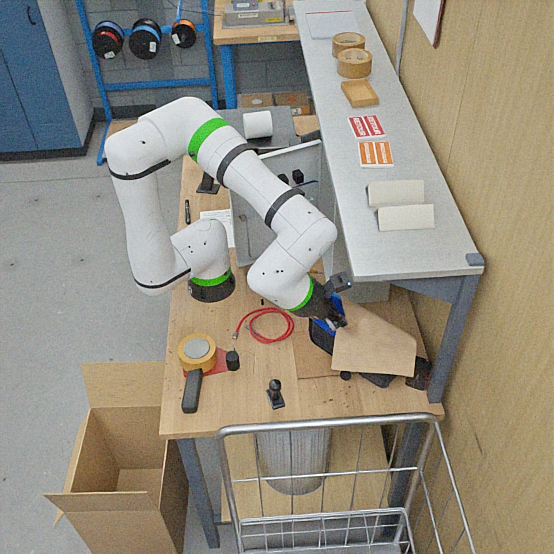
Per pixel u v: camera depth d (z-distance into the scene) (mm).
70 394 2664
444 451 1355
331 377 1601
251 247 1874
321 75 1773
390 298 1801
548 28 906
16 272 3252
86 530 1891
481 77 1180
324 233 1259
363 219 1283
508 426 1159
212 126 1356
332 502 2014
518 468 1125
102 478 2163
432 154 1452
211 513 1961
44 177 3899
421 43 1572
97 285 3157
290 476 1592
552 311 952
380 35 2047
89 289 3137
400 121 1568
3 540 2207
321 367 1621
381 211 1251
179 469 2130
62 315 3011
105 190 3770
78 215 3596
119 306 3041
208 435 1513
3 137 3869
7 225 3551
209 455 2425
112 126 4085
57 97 3685
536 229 988
